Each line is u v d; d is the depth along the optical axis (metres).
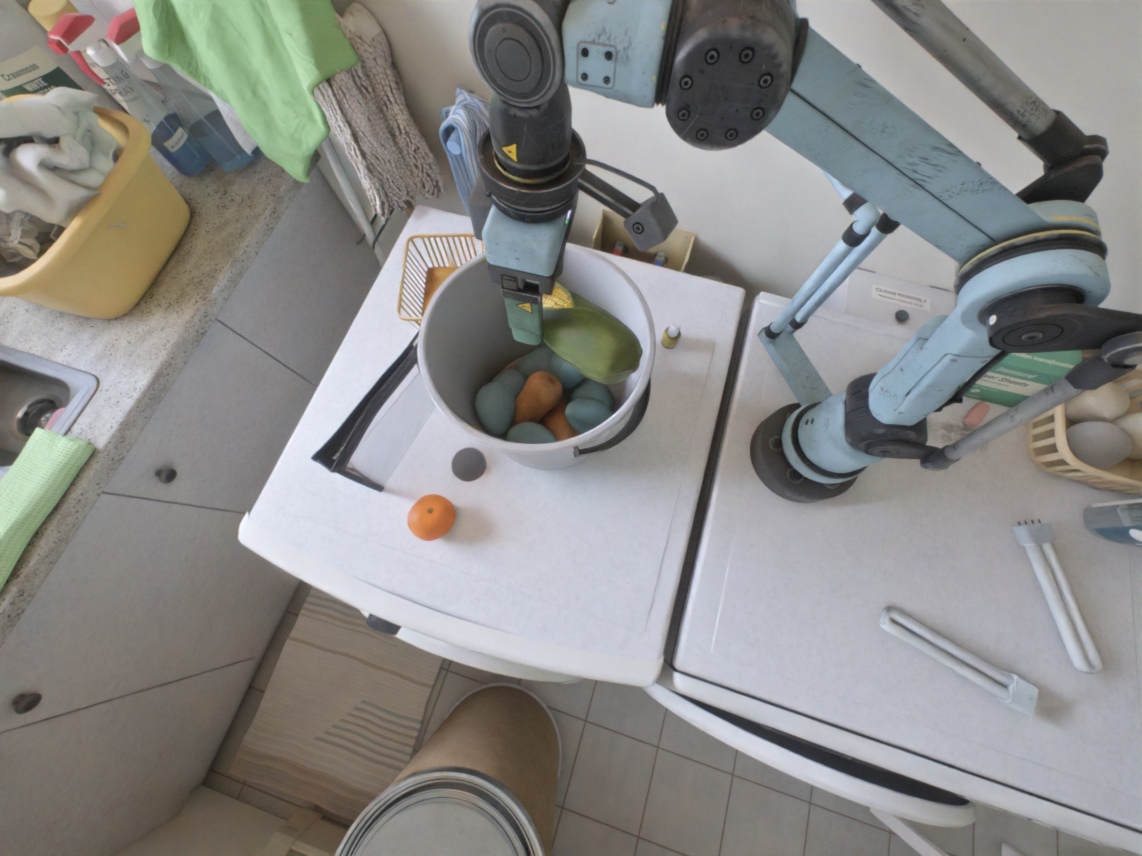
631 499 0.680
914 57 0.529
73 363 0.808
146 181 0.789
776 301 0.790
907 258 0.789
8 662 0.736
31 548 0.707
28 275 0.664
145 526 0.896
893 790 0.669
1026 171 0.604
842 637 0.625
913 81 0.551
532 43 0.193
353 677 1.459
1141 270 0.681
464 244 0.829
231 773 1.373
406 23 0.676
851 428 0.499
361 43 0.642
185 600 1.043
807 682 0.607
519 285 0.322
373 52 0.655
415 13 0.658
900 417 0.442
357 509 0.675
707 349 0.760
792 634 0.626
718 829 1.337
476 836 0.805
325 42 0.609
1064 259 0.246
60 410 0.906
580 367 0.372
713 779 1.376
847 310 0.807
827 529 0.672
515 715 1.213
